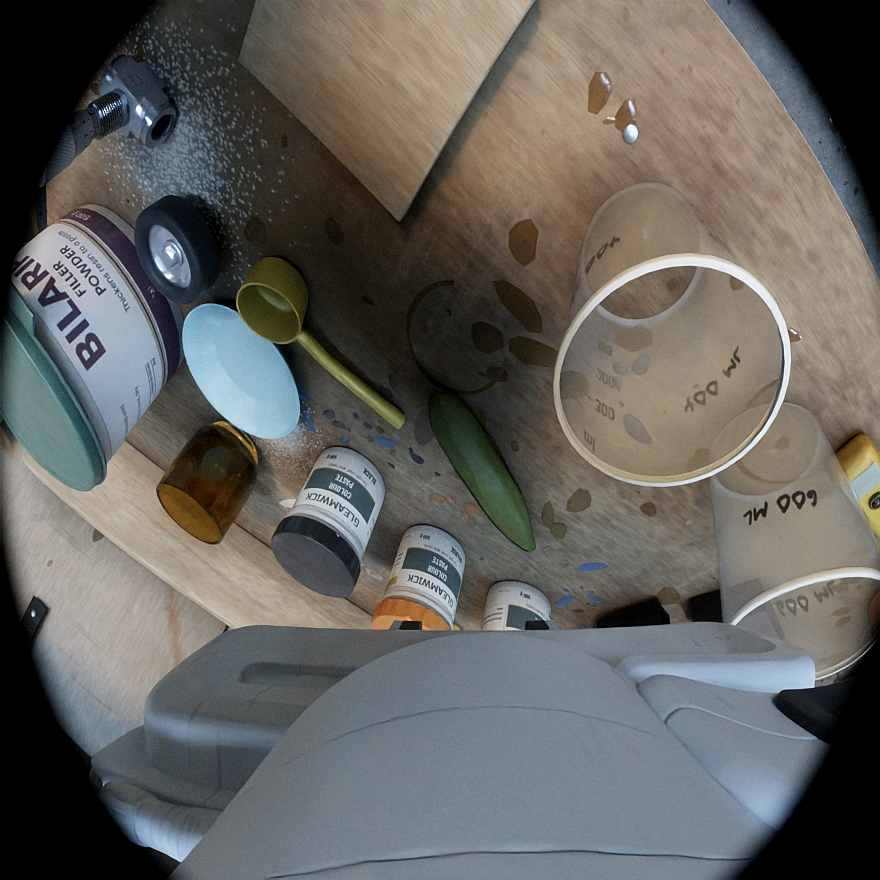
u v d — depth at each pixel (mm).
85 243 271
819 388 235
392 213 235
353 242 269
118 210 300
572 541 385
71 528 471
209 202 277
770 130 172
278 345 340
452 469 372
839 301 203
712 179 193
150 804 73
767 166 181
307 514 343
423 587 387
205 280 268
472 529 416
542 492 357
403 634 148
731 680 83
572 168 210
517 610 424
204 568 507
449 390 319
